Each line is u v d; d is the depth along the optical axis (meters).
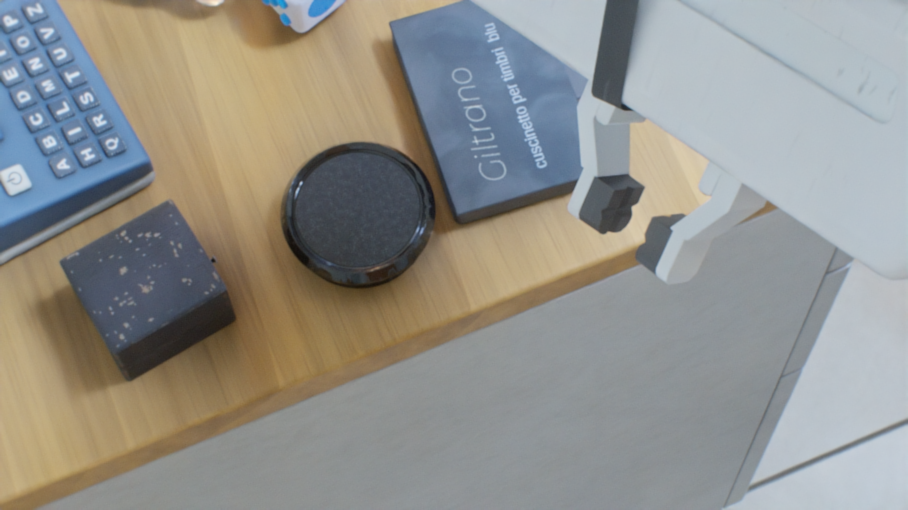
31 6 0.891
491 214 0.876
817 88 0.560
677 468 1.302
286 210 0.858
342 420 0.921
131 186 0.877
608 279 0.898
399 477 1.047
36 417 0.845
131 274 0.828
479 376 0.947
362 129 0.897
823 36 0.560
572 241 0.873
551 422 1.073
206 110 0.903
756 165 0.575
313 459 0.956
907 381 1.621
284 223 0.858
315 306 0.863
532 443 1.096
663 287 0.941
